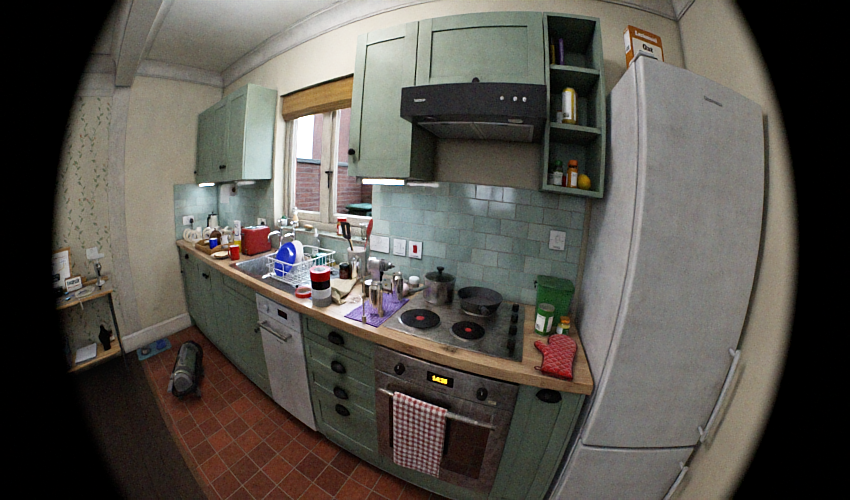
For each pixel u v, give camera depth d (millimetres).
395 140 1210
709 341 501
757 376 311
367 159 1283
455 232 1478
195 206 2252
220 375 1729
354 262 1527
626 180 698
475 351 934
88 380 807
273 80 1930
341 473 1238
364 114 1256
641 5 831
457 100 930
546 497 909
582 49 1016
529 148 1266
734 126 384
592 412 716
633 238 626
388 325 1079
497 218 1378
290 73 1835
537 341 957
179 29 1135
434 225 1521
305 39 1721
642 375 620
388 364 1020
